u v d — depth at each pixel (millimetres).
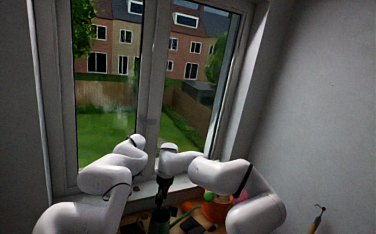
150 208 1183
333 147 933
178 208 1197
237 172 531
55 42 767
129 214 1102
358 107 844
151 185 1187
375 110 795
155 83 1010
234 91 1266
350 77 867
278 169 1202
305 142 1051
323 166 974
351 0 857
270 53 1148
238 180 524
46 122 856
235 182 518
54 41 765
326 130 958
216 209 1113
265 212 462
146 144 1122
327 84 949
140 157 803
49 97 826
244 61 1194
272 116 1231
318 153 994
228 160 1349
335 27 914
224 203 1087
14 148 751
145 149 1131
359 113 842
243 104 1210
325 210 971
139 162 746
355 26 847
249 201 485
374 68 795
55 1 734
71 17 781
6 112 699
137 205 1129
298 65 1075
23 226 880
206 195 1057
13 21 621
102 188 534
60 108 860
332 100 932
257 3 1094
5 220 836
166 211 1028
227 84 1233
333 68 925
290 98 1121
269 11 1036
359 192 848
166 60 999
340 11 894
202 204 1234
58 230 456
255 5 1099
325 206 970
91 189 538
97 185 534
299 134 1079
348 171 882
